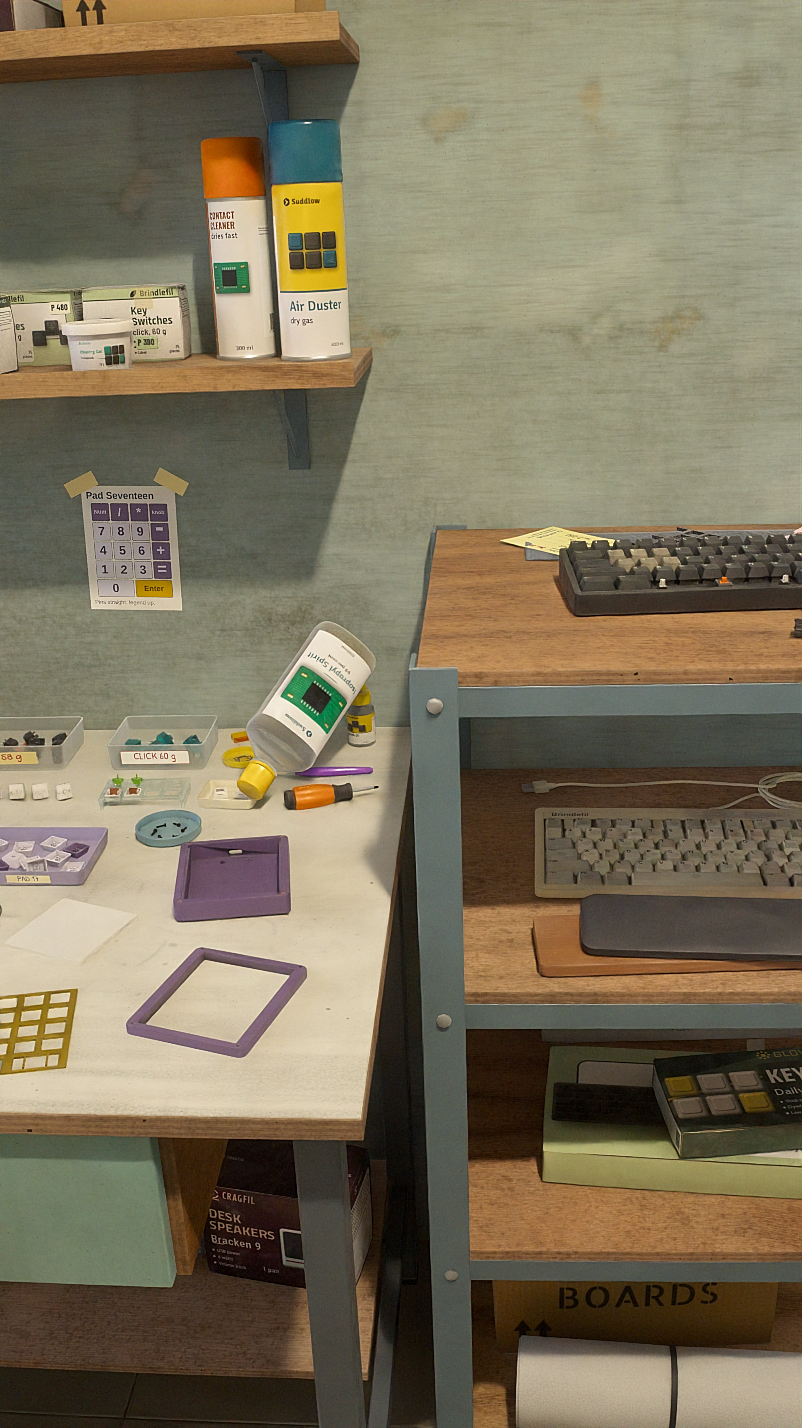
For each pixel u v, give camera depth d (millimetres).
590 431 1282
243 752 1348
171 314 1194
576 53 1157
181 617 1379
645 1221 1134
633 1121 1203
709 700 913
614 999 1008
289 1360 1306
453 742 931
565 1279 1117
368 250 1231
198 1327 1349
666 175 1190
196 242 1238
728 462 1285
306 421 1291
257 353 1191
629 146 1183
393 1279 1419
